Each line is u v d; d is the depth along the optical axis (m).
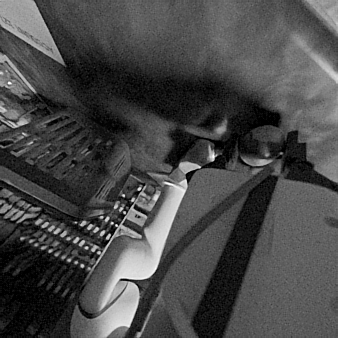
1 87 0.391
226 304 0.052
